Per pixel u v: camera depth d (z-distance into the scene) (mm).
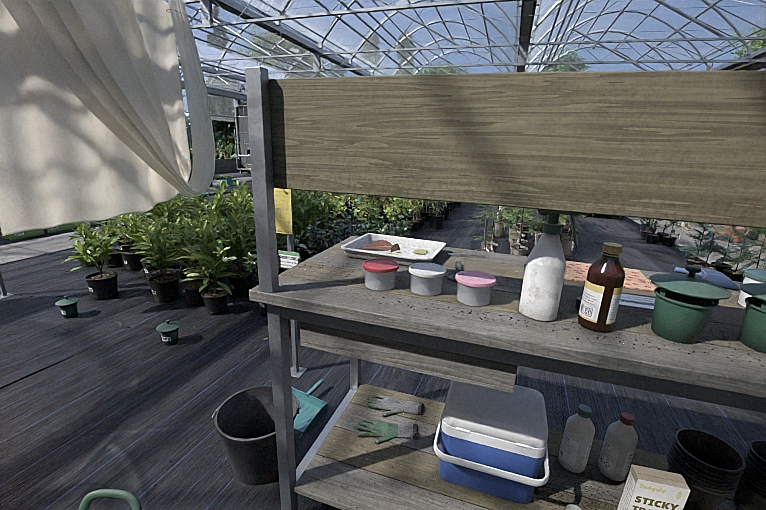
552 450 1310
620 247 726
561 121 633
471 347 802
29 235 4504
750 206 576
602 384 1984
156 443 1494
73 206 2567
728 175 575
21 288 2958
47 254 3847
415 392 1882
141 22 2866
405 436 1349
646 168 610
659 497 896
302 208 3656
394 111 722
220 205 3947
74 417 1610
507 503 1104
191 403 1737
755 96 538
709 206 594
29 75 2227
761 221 576
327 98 760
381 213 6320
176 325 2224
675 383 683
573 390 1934
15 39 2110
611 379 720
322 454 1262
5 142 2150
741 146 559
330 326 912
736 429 1672
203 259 2600
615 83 592
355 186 792
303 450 1495
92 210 2652
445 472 1164
